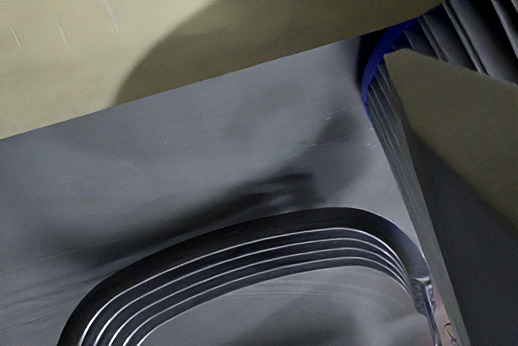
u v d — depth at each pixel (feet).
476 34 0.732
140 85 0.651
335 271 1.280
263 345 1.453
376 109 0.819
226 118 0.829
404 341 1.756
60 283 0.996
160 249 1.014
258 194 0.985
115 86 0.641
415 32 0.770
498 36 0.760
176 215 0.958
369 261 1.119
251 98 0.815
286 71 0.798
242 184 0.952
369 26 0.692
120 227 0.935
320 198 1.052
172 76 0.656
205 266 1.025
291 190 1.006
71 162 0.799
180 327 1.248
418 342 1.803
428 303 0.946
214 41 0.638
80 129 0.761
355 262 1.120
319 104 0.868
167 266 0.992
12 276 0.942
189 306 1.113
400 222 1.209
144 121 0.785
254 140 0.882
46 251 0.922
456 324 0.758
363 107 0.904
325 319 1.454
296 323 1.418
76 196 0.851
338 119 0.906
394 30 0.773
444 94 0.172
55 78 0.610
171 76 0.655
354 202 1.097
